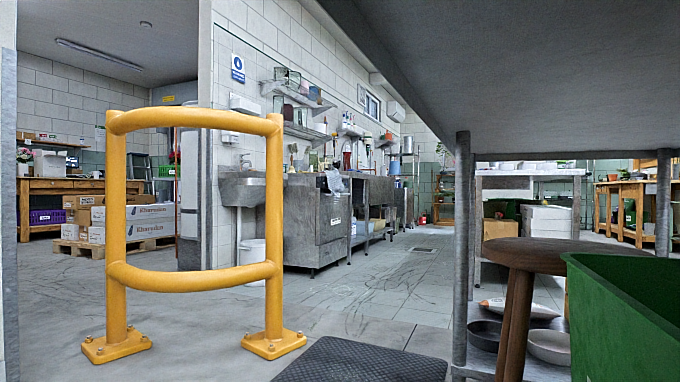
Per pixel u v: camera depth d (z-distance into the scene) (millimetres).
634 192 4310
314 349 1505
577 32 323
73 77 5388
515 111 657
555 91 519
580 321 418
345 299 2227
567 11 286
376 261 3411
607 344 333
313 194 2670
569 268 460
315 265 2670
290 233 2760
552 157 1348
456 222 894
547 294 2346
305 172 2757
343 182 3085
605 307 335
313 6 3601
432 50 373
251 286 2478
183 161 2799
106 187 1462
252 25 2822
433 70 436
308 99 3486
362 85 5226
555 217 2338
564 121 743
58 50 4742
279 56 3203
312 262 2680
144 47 4666
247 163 2783
